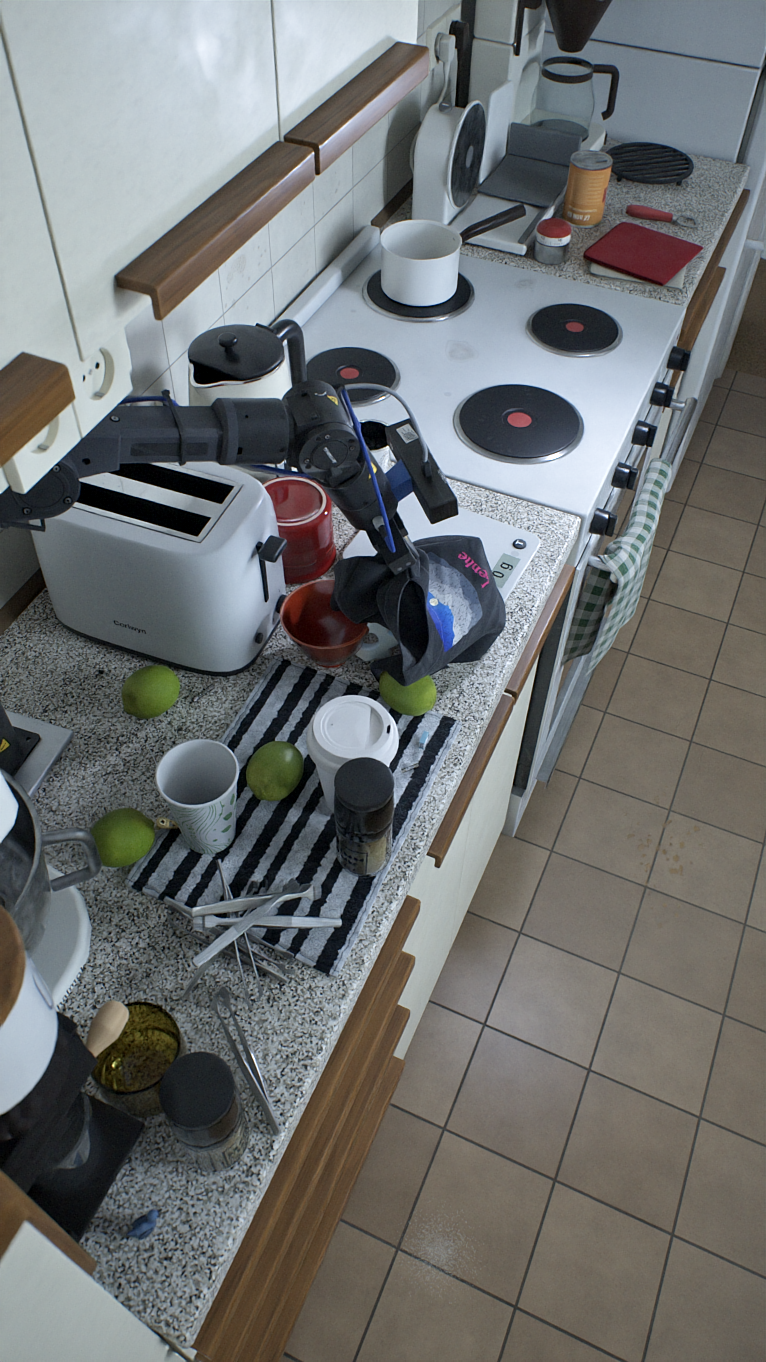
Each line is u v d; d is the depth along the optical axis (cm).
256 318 158.5
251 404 87.9
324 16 84.9
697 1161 171.4
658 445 251.1
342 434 89.7
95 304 69.4
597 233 189.0
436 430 150.0
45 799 107.9
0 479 70.8
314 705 116.1
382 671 119.3
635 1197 167.7
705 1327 156.2
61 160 61.8
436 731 114.1
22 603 125.1
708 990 190.7
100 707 115.9
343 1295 158.1
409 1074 179.8
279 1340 122.4
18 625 123.7
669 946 196.2
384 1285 159.0
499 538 132.6
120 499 111.6
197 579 106.5
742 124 205.0
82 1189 76.5
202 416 87.4
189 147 73.5
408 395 155.4
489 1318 156.5
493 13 190.2
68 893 97.2
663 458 168.1
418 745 112.7
